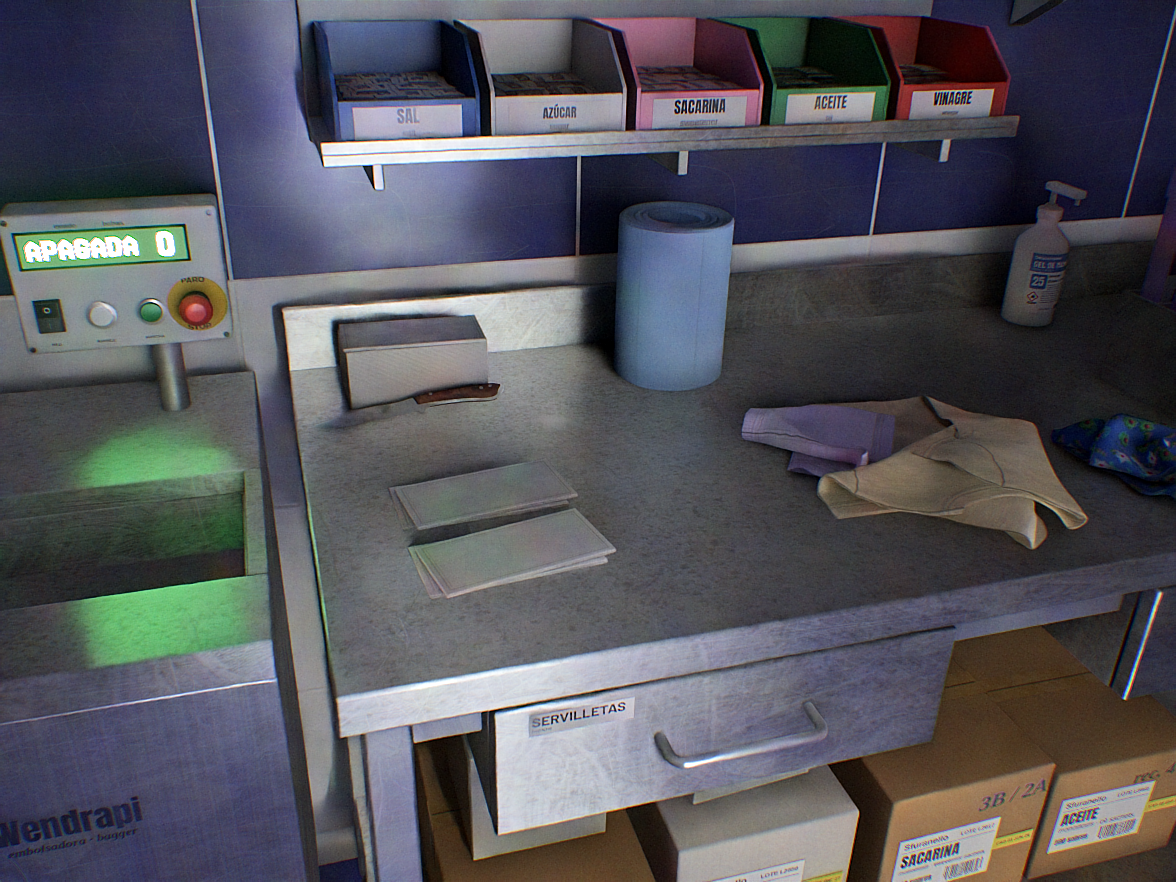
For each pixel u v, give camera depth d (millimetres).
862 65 1259
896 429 1189
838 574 950
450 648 845
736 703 913
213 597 900
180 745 872
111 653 831
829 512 1046
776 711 932
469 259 1398
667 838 1286
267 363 1382
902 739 999
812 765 979
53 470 1090
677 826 1280
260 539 982
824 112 1207
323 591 911
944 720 1427
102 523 1077
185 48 1191
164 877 930
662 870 1323
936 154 1327
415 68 1245
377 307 1324
